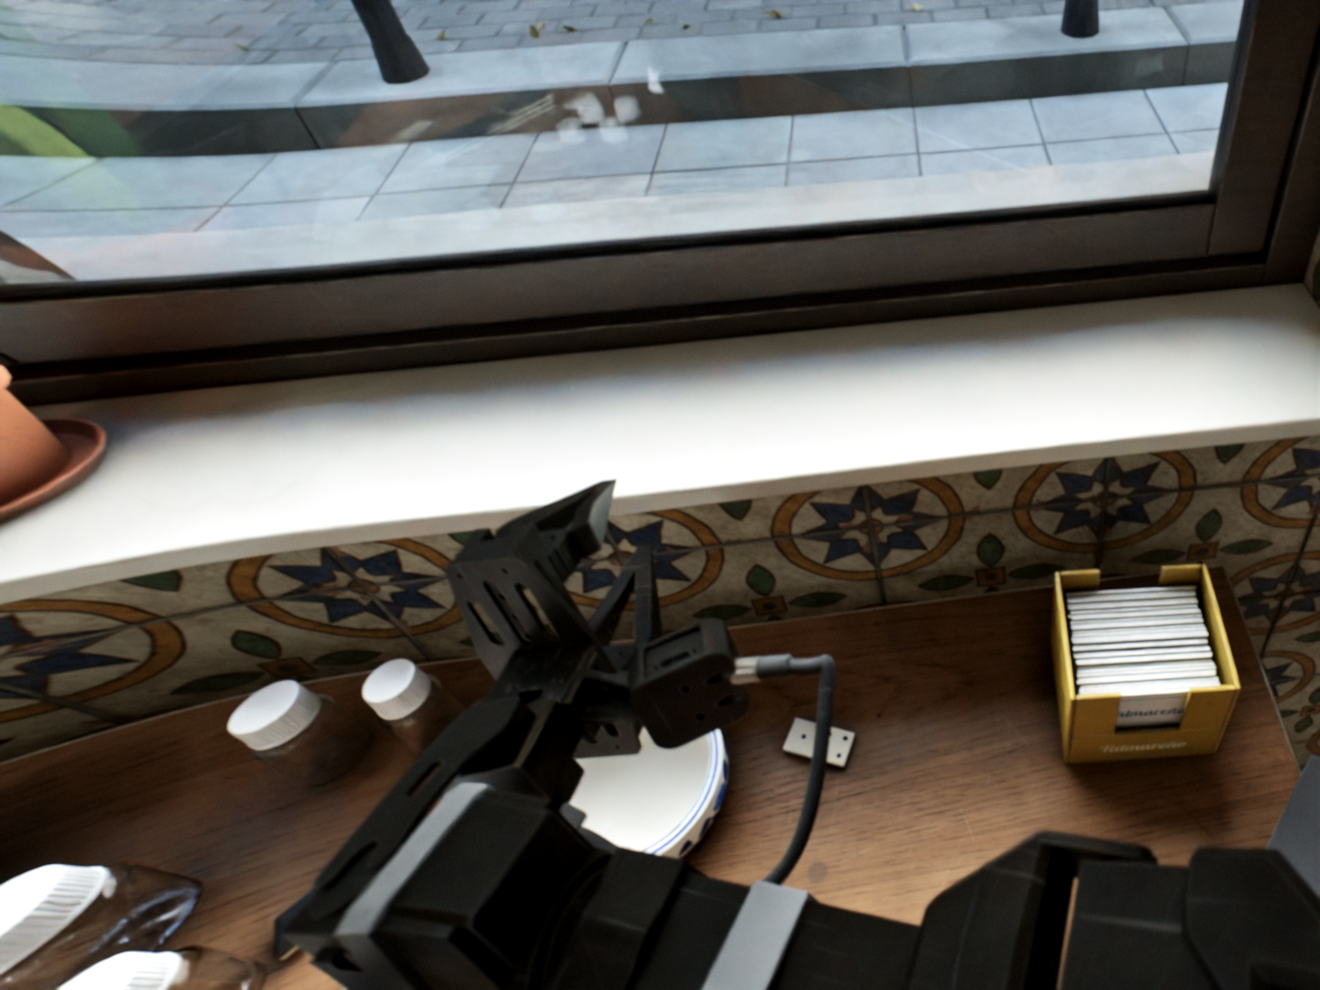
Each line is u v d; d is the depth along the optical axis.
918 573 0.773
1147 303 0.743
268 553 0.590
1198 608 0.627
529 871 0.296
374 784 0.627
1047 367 0.686
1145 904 0.235
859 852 0.587
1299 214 0.713
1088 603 0.630
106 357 0.681
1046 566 0.793
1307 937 0.204
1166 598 0.633
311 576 0.667
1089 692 0.580
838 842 0.592
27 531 0.596
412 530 0.594
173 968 0.519
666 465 0.619
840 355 0.700
